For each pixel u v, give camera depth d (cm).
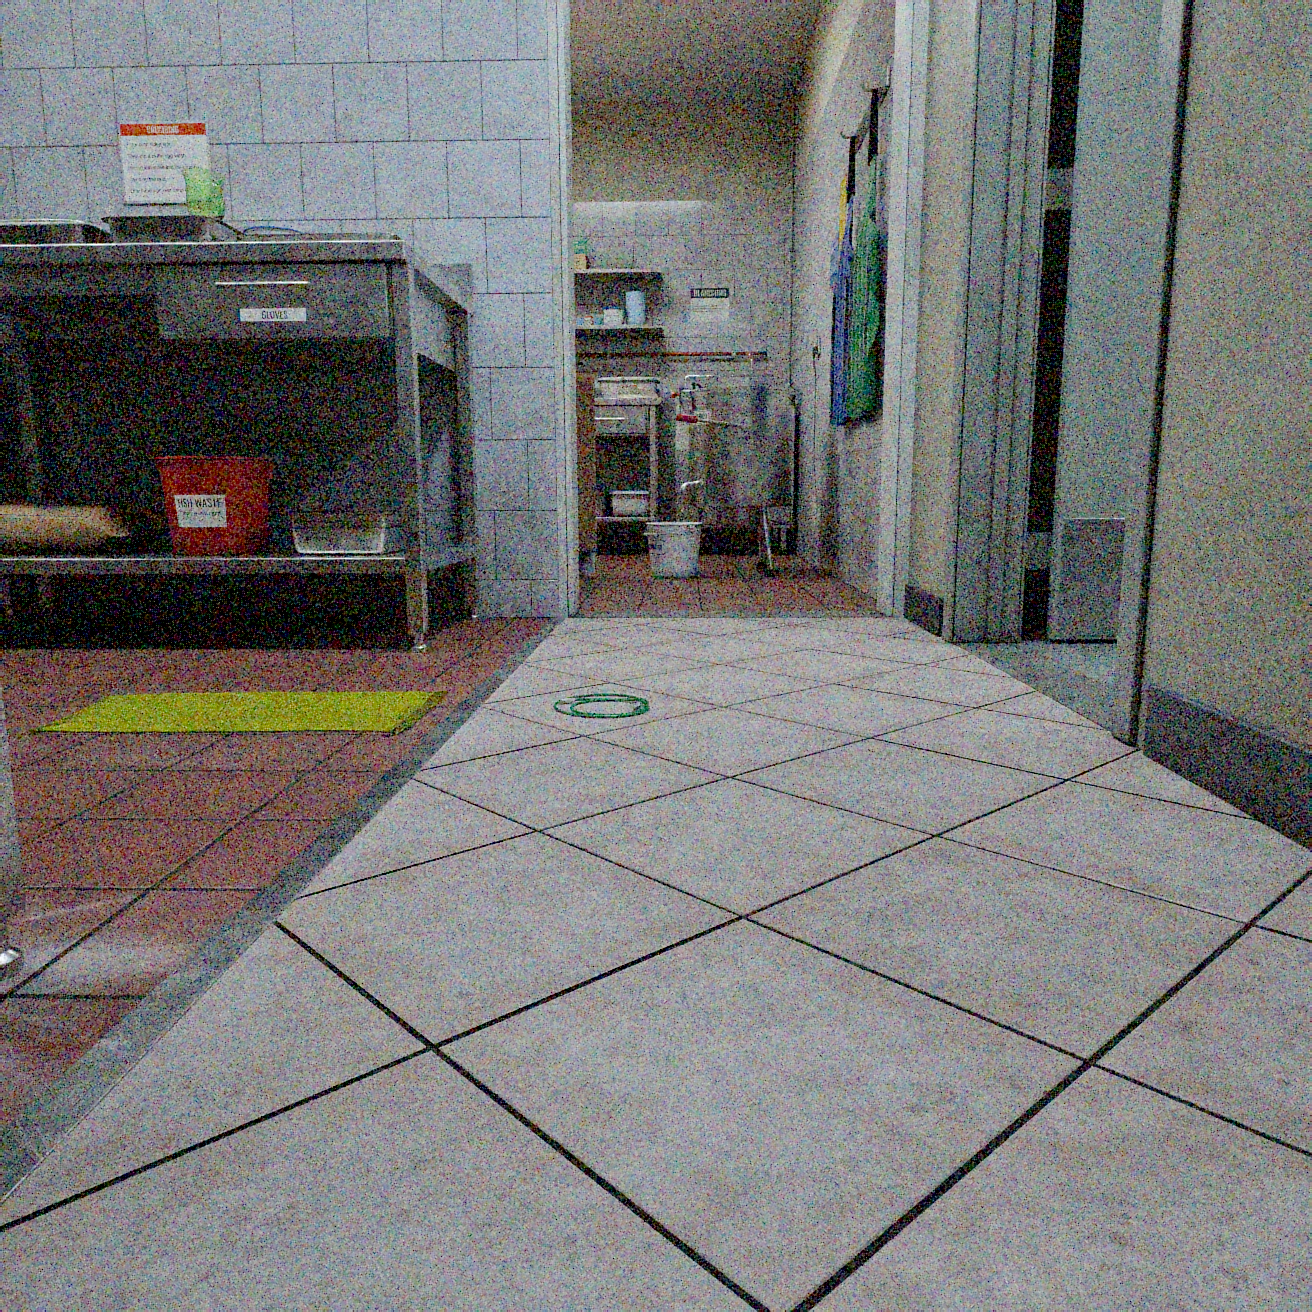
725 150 604.3
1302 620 104.6
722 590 374.3
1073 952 79.3
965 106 226.1
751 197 608.2
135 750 143.4
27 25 272.5
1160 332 133.7
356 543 236.2
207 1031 68.2
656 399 564.8
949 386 244.7
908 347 279.7
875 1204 51.3
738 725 157.2
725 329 620.9
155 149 276.1
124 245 213.7
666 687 188.1
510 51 270.0
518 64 270.5
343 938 82.4
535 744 145.8
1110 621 238.3
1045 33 218.1
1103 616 238.2
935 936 82.2
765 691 183.9
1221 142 120.4
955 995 72.6
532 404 285.0
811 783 125.6
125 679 198.7
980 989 73.4
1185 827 108.6
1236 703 117.1
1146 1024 68.6
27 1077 62.9
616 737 149.8
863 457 363.2
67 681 196.9
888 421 288.9
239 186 277.7
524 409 285.3
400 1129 57.6
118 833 108.2
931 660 216.9
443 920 85.8
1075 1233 49.3
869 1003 71.5
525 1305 45.1
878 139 335.1
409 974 76.2
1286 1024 68.5
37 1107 59.5
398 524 246.2
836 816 112.8
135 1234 49.5
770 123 601.1
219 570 228.1
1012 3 217.3
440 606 295.2
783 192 607.2
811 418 513.6
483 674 202.4
